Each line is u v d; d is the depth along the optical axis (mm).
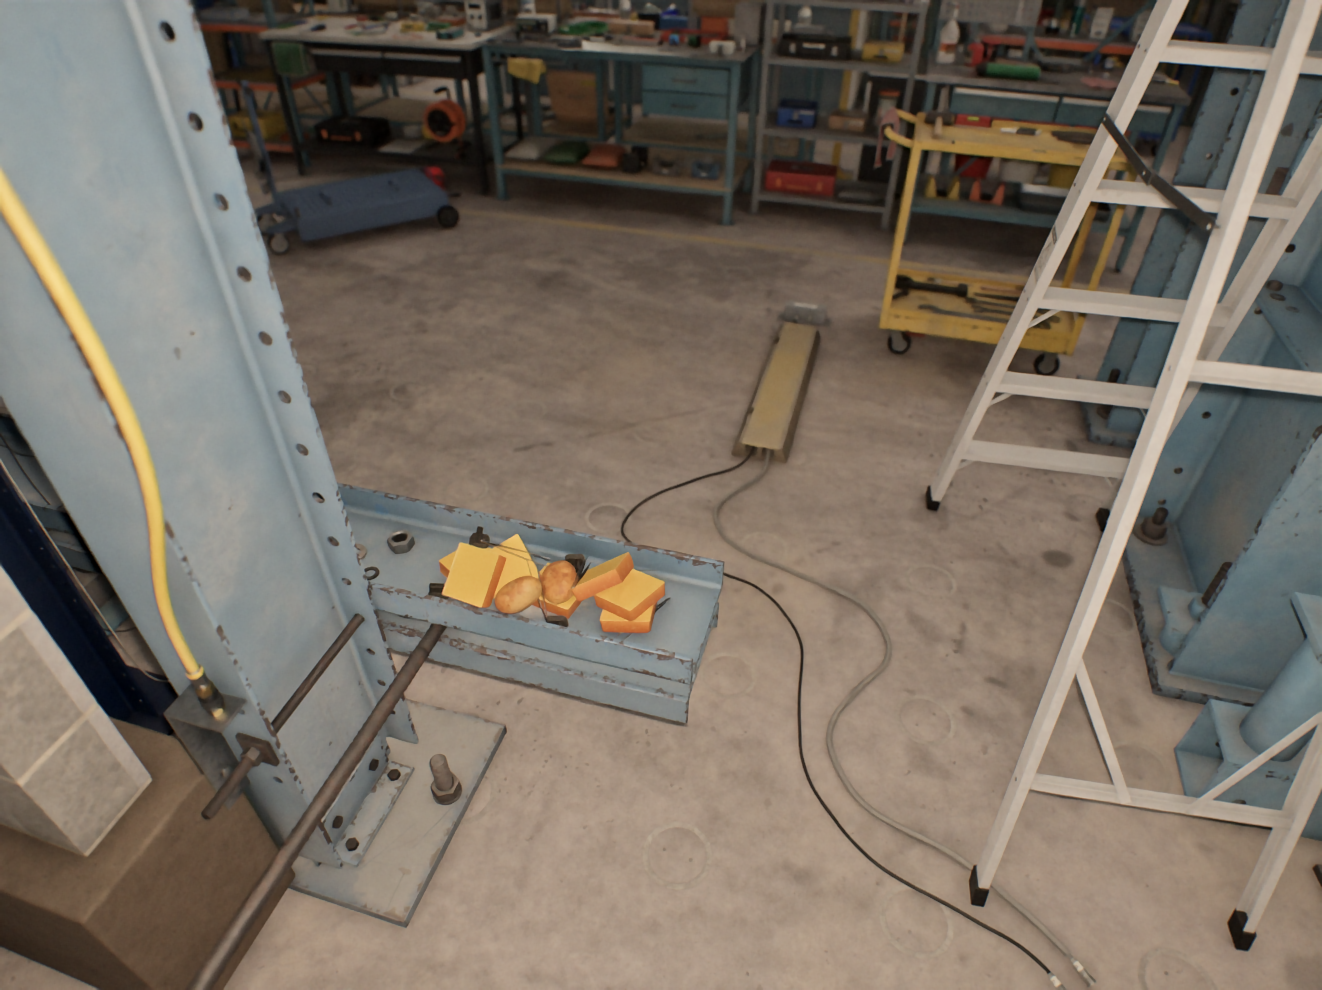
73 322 705
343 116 5173
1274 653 1900
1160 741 1909
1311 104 2149
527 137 5323
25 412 918
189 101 946
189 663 1114
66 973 1423
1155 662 2050
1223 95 2449
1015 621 2211
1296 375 1149
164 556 948
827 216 4680
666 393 3118
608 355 3347
